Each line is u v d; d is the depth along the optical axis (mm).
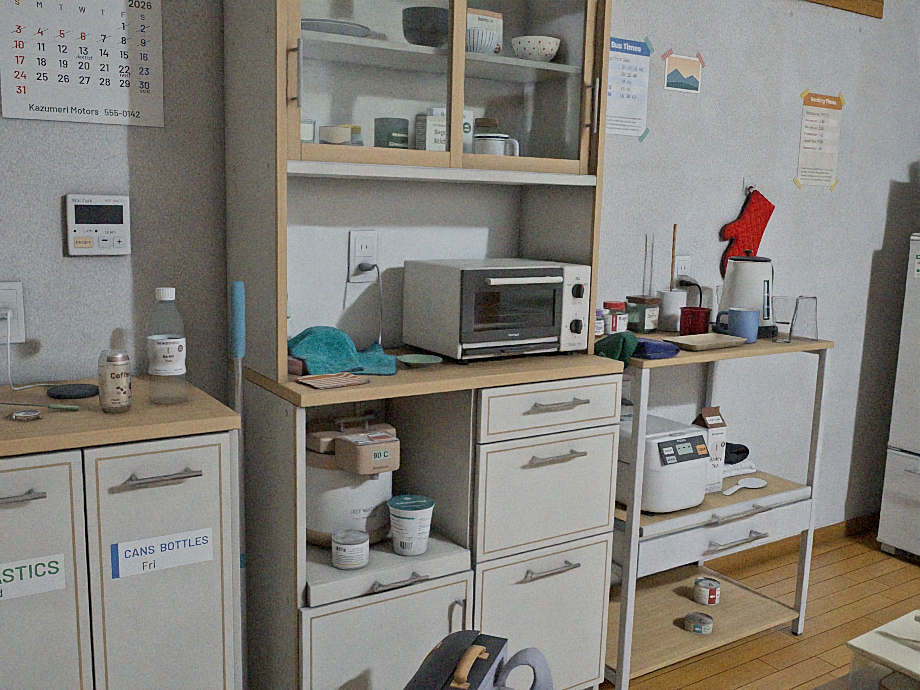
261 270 1755
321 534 1876
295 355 1820
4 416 1490
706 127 2678
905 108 3218
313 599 1712
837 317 3186
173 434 1489
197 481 1525
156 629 1525
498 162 1946
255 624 1932
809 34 2869
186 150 1859
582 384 2001
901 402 3145
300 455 1670
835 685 1023
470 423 1876
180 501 1514
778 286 2978
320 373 1791
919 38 3201
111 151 1779
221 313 1955
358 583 1762
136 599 1498
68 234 1745
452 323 1941
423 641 1870
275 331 1714
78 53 1714
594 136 2068
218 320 1953
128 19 1754
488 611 1955
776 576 3035
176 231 1874
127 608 1492
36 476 1381
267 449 1794
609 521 2116
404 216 2145
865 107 3088
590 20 2022
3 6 1633
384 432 1881
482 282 1923
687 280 2724
